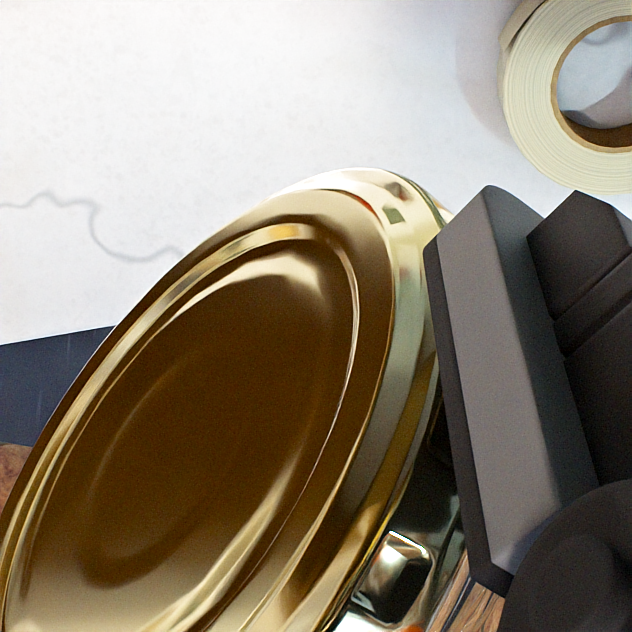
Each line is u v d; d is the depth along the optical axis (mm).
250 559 88
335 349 96
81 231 426
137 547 102
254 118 405
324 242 108
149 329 128
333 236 106
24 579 116
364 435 85
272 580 83
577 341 74
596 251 77
